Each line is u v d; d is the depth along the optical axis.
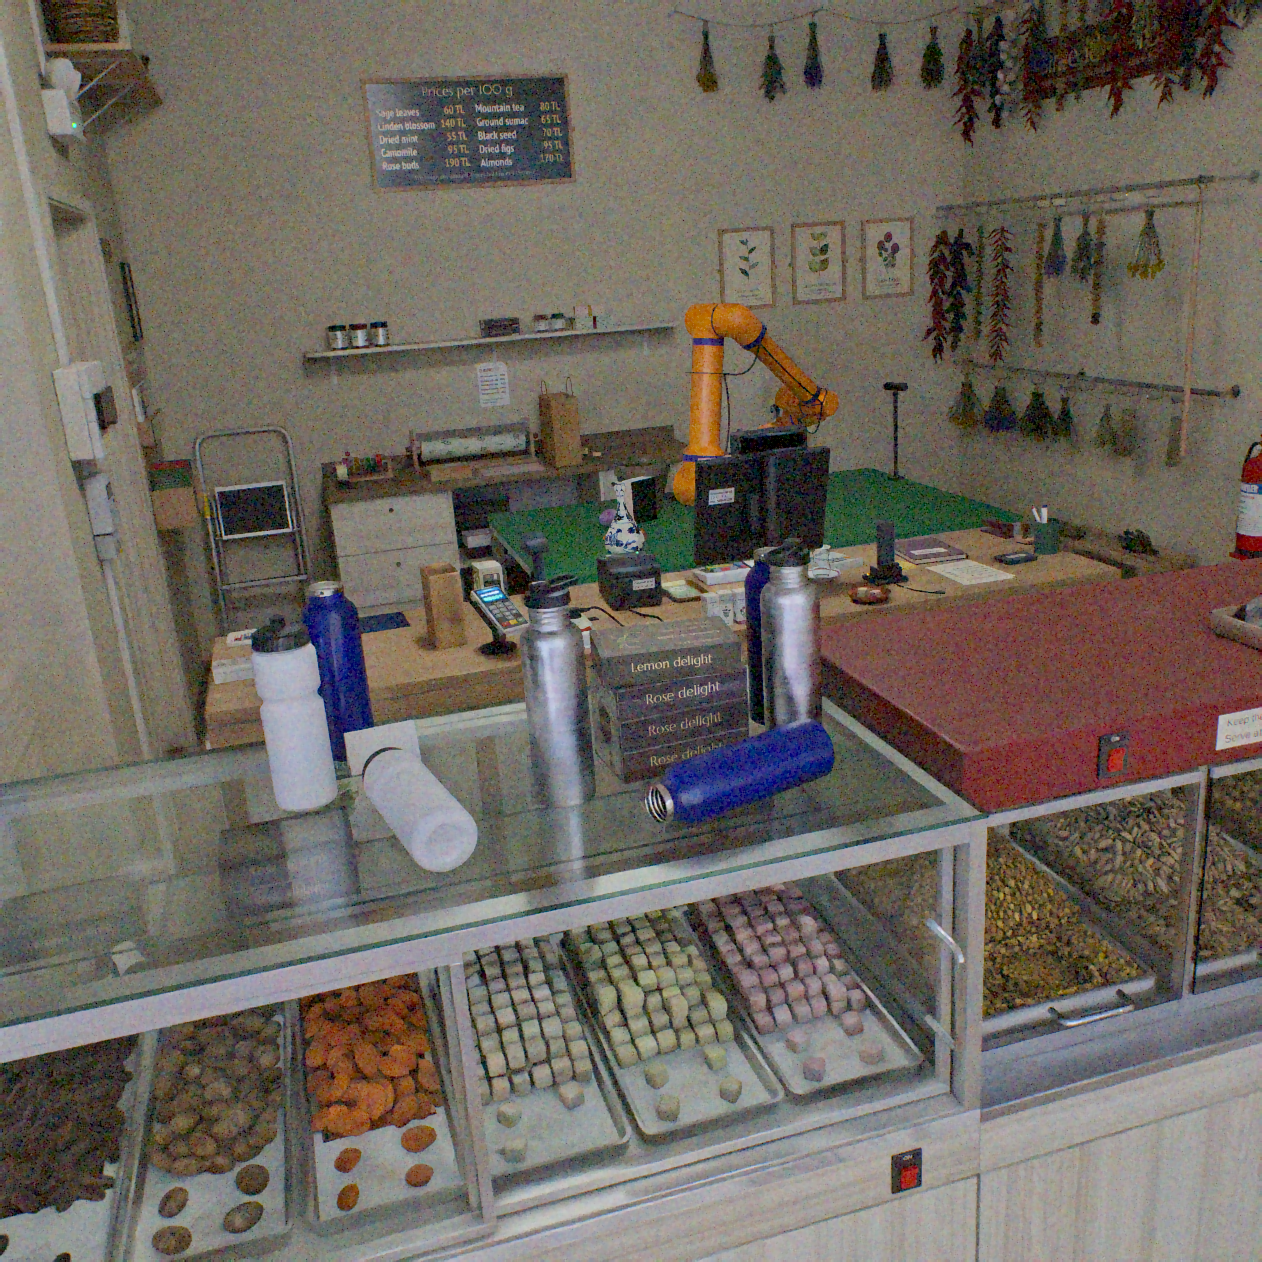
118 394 4.526
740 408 6.329
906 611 3.109
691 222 5.981
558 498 6.158
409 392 5.815
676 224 5.962
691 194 5.942
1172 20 4.762
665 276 6.019
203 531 5.718
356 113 5.407
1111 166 5.232
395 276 5.648
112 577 3.466
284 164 5.380
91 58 4.016
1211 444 4.912
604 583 3.270
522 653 1.350
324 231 5.505
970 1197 1.473
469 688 2.820
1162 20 4.727
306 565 5.760
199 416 5.570
